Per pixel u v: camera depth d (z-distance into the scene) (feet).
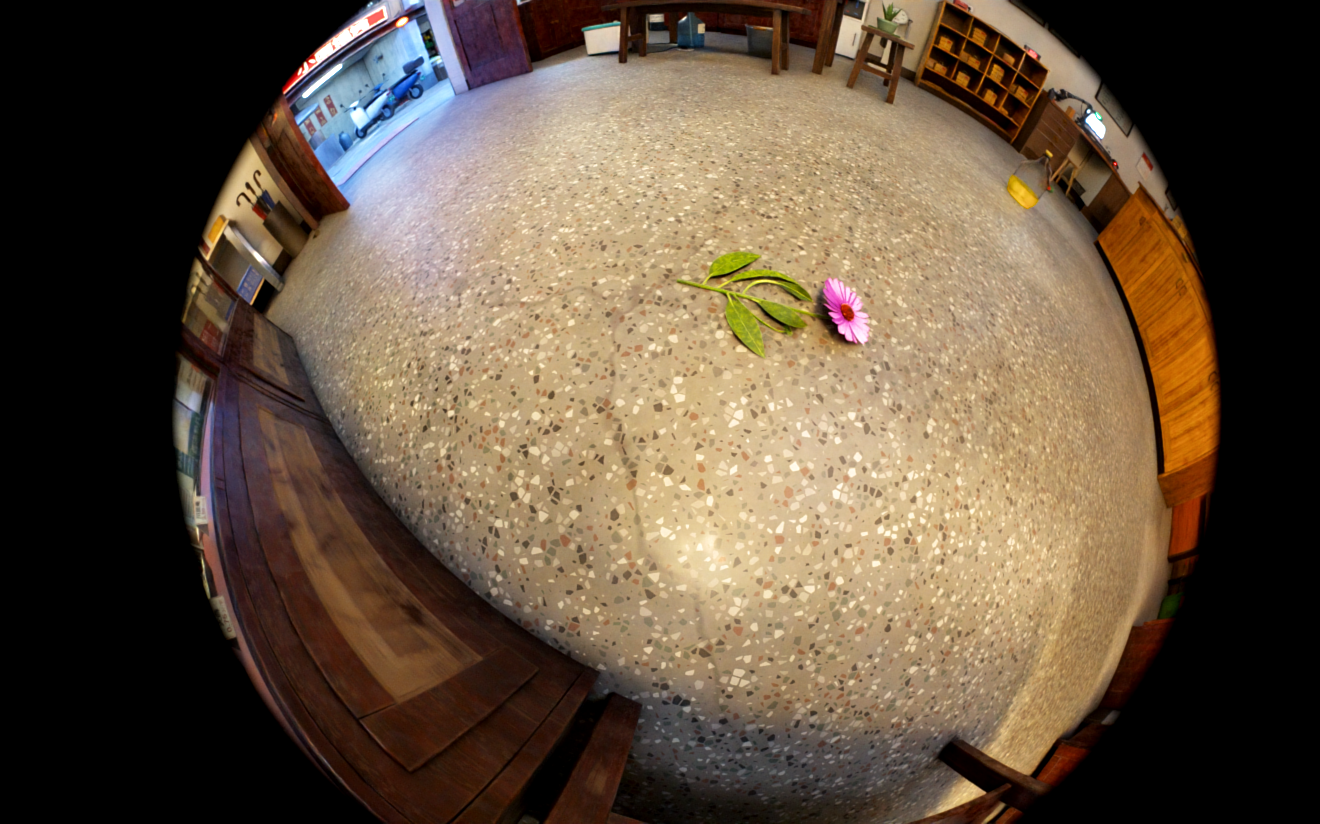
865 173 2.118
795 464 1.327
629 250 1.710
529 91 3.304
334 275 1.920
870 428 1.378
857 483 1.297
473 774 0.244
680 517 1.257
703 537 1.231
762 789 0.775
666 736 0.919
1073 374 1.530
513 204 1.933
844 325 1.426
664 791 0.777
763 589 1.161
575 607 1.124
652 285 1.621
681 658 1.062
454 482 1.276
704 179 1.961
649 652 1.069
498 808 0.177
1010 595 1.048
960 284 1.718
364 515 0.921
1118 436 1.327
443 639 0.672
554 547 1.204
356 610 0.456
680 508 1.268
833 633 1.085
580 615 1.113
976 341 1.562
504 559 1.174
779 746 0.887
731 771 0.836
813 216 1.844
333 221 2.569
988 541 1.172
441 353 1.505
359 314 1.661
